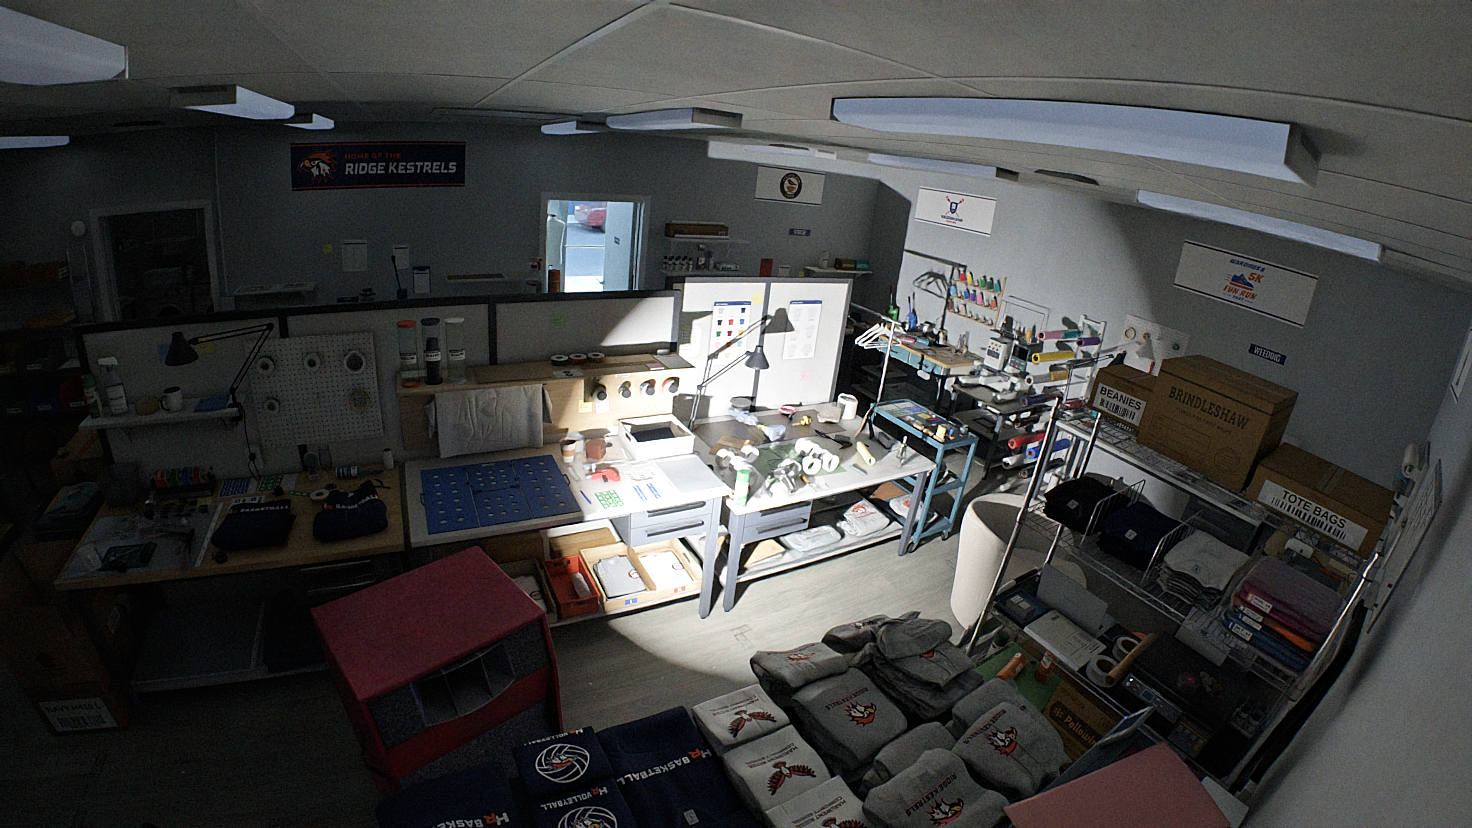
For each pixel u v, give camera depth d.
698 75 1.496
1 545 2.420
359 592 1.757
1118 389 1.991
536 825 1.342
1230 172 1.329
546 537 3.521
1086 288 4.934
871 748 1.693
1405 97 0.414
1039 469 2.152
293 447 2.596
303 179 4.199
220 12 0.693
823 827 1.393
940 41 0.810
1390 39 0.321
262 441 2.478
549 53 1.266
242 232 4.078
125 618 2.090
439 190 4.818
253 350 2.226
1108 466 4.877
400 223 4.749
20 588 1.683
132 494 2.081
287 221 4.248
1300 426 3.405
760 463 3.663
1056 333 4.748
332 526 2.198
